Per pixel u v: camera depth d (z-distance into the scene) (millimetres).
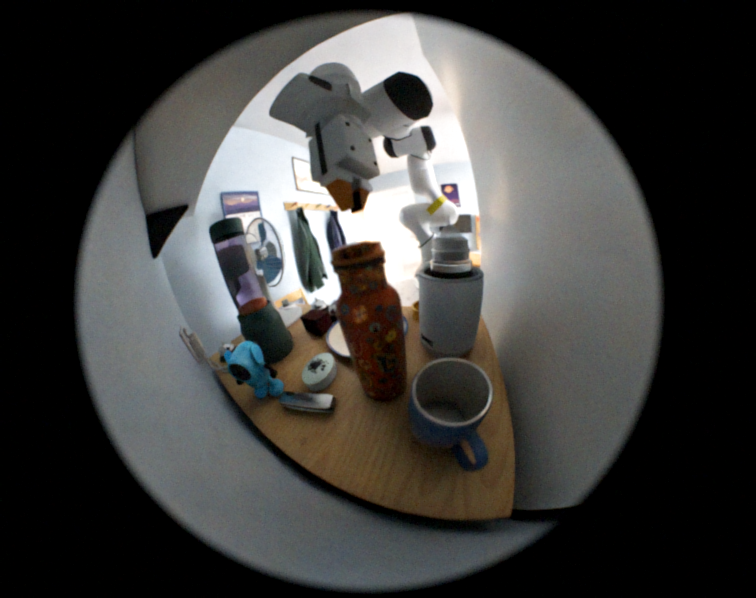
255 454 91
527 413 115
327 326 409
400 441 139
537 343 139
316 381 224
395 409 184
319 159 115
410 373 239
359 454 130
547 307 122
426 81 313
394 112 123
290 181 1049
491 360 209
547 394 90
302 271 1321
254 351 197
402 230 2645
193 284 512
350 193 132
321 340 377
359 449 136
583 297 58
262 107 354
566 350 77
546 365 108
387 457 122
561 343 88
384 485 90
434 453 114
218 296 663
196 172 123
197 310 537
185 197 162
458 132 927
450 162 1802
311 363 256
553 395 78
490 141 148
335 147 101
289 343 347
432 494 69
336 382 248
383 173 2330
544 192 85
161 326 91
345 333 158
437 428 85
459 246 180
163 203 112
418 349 287
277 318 320
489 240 337
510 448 79
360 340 149
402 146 378
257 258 464
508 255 237
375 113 128
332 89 59
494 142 138
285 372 283
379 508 93
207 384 168
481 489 54
